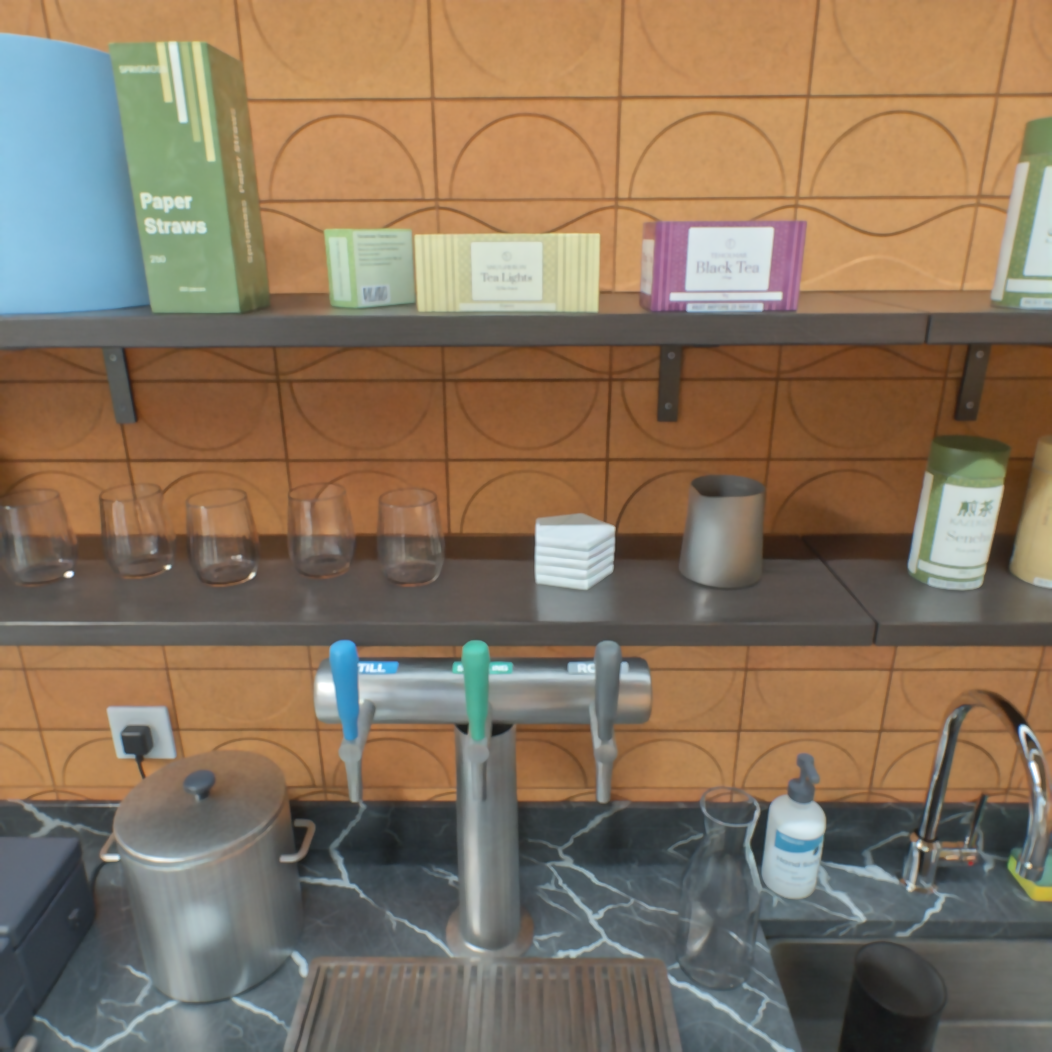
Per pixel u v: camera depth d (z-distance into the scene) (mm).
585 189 859
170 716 1103
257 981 946
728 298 680
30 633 786
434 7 801
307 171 855
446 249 672
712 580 844
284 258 887
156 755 1114
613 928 1028
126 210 732
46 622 783
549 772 1130
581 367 927
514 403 943
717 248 665
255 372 933
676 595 832
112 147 709
